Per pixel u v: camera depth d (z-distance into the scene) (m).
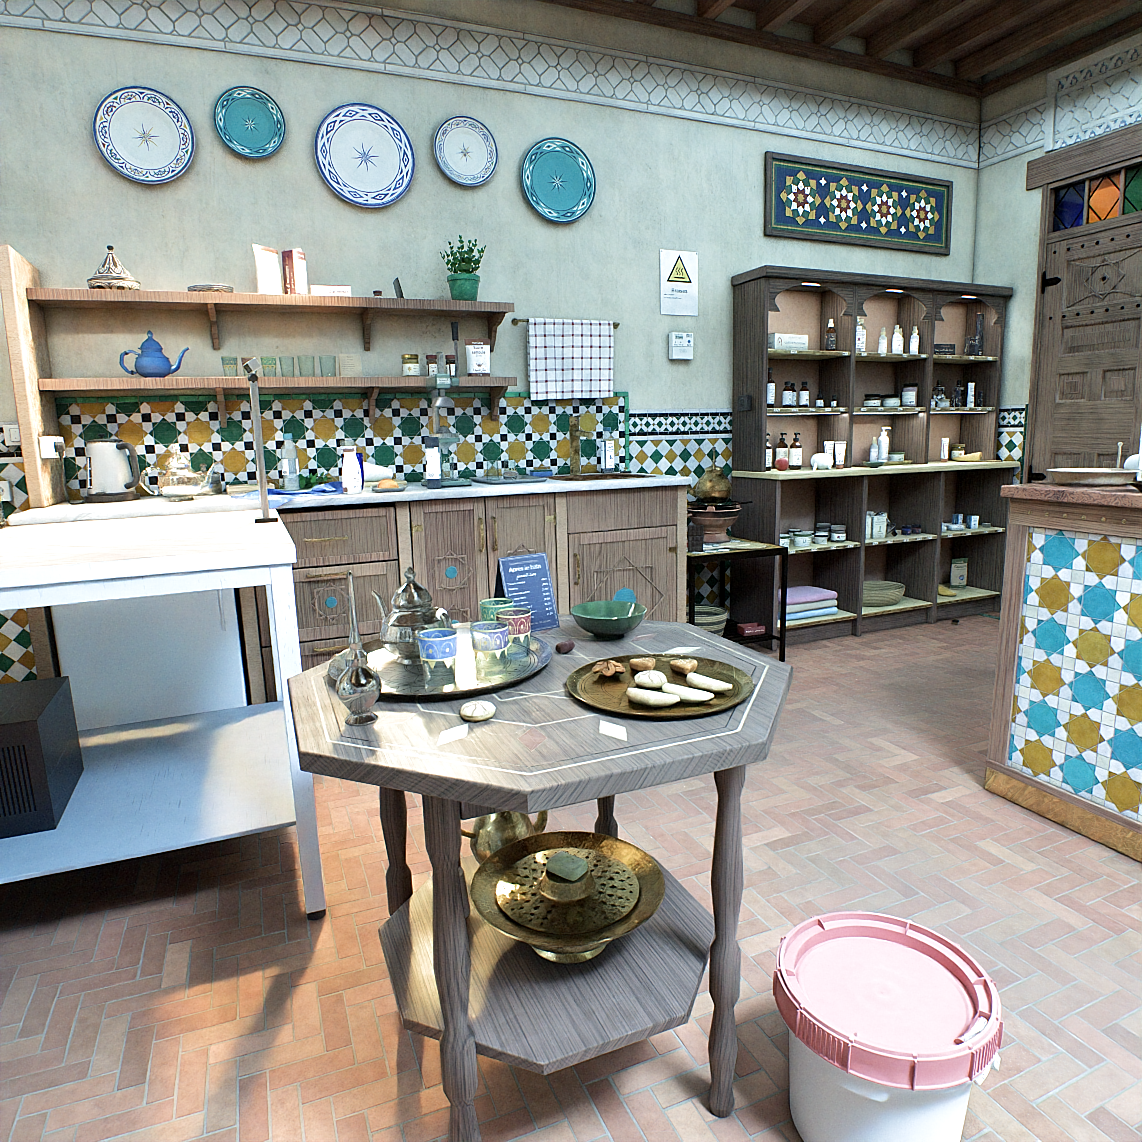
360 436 3.136
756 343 3.589
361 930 1.664
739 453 3.802
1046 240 3.886
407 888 1.352
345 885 1.839
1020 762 2.114
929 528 4.071
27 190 2.565
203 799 1.801
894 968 1.167
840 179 3.846
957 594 4.285
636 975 1.129
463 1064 0.959
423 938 1.227
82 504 2.547
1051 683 2.007
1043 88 3.805
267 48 2.768
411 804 2.243
